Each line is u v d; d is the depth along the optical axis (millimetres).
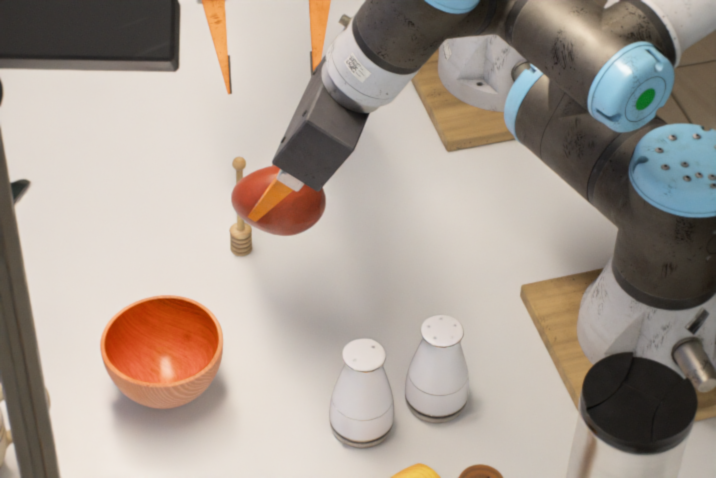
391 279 1458
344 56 1186
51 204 1515
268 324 1415
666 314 1310
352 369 1267
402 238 1495
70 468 1300
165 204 1519
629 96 1109
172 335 1372
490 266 1472
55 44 611
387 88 1191
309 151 1212
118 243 1481
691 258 1266
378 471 1306
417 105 1629
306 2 1746
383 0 1143
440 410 1328
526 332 1416
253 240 1488
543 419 1348
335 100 1215
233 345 1397
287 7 1739
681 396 1149
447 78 1614
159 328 1371
